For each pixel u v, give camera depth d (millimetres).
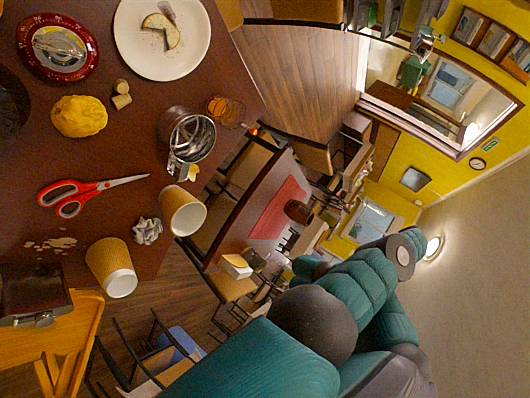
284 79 1297
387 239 55
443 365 1198
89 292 167
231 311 2849
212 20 194
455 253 2336
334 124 2781
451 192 3644
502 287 1208
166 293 1133
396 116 3111
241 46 777
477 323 1219
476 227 2166
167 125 222
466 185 3101
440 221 3538
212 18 191
